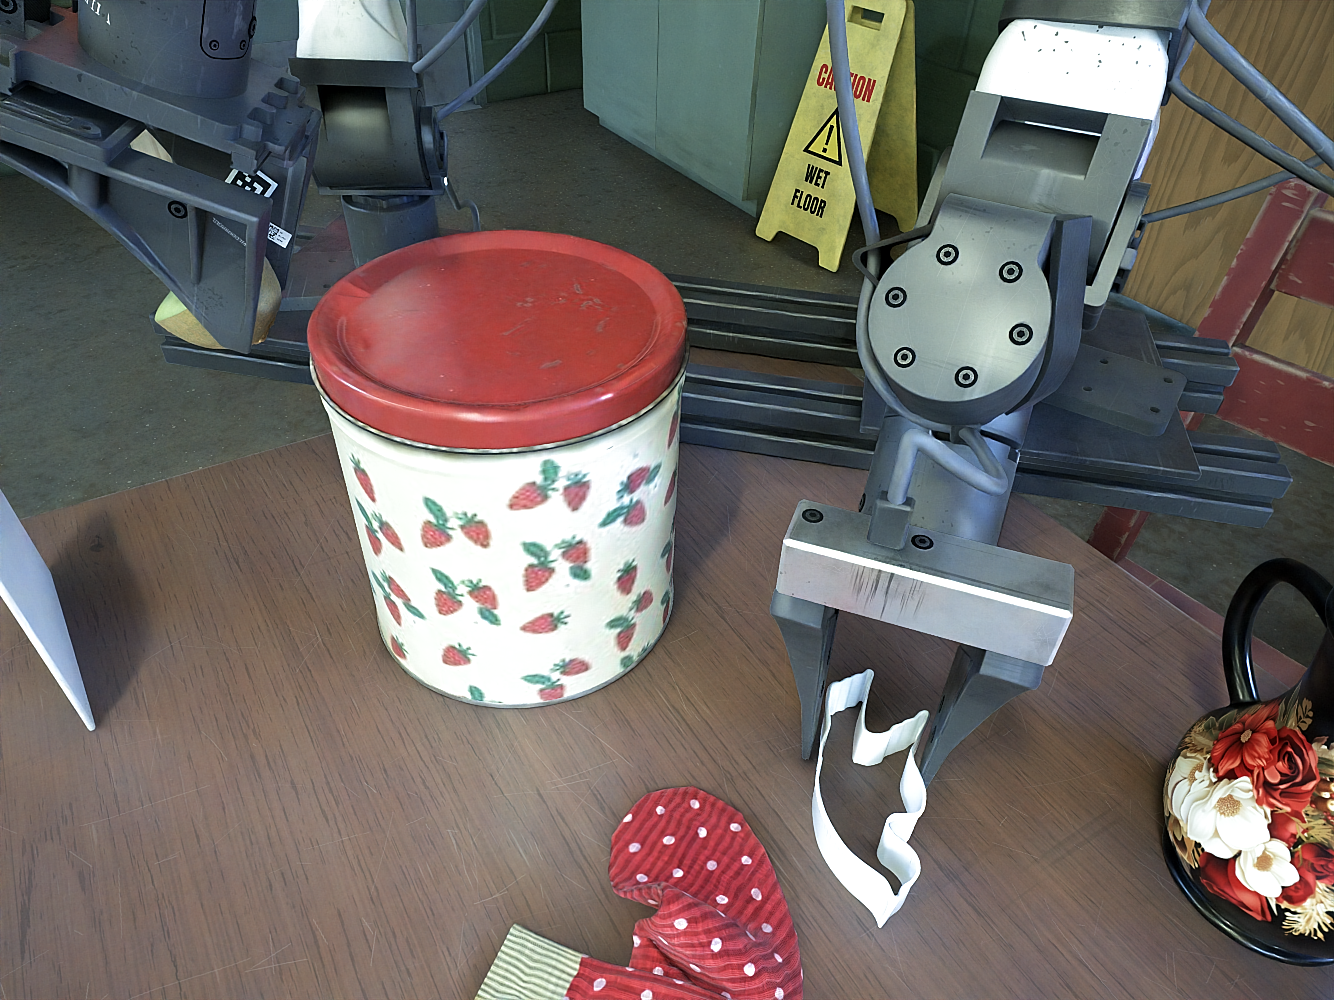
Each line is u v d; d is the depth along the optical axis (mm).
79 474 1756
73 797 424
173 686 471
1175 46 347
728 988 352
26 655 484
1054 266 323
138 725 453
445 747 448
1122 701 482
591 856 408
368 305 420
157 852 405
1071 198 360
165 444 1833
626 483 403
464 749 447
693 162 2793
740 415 612
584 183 2883
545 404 357
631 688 478
